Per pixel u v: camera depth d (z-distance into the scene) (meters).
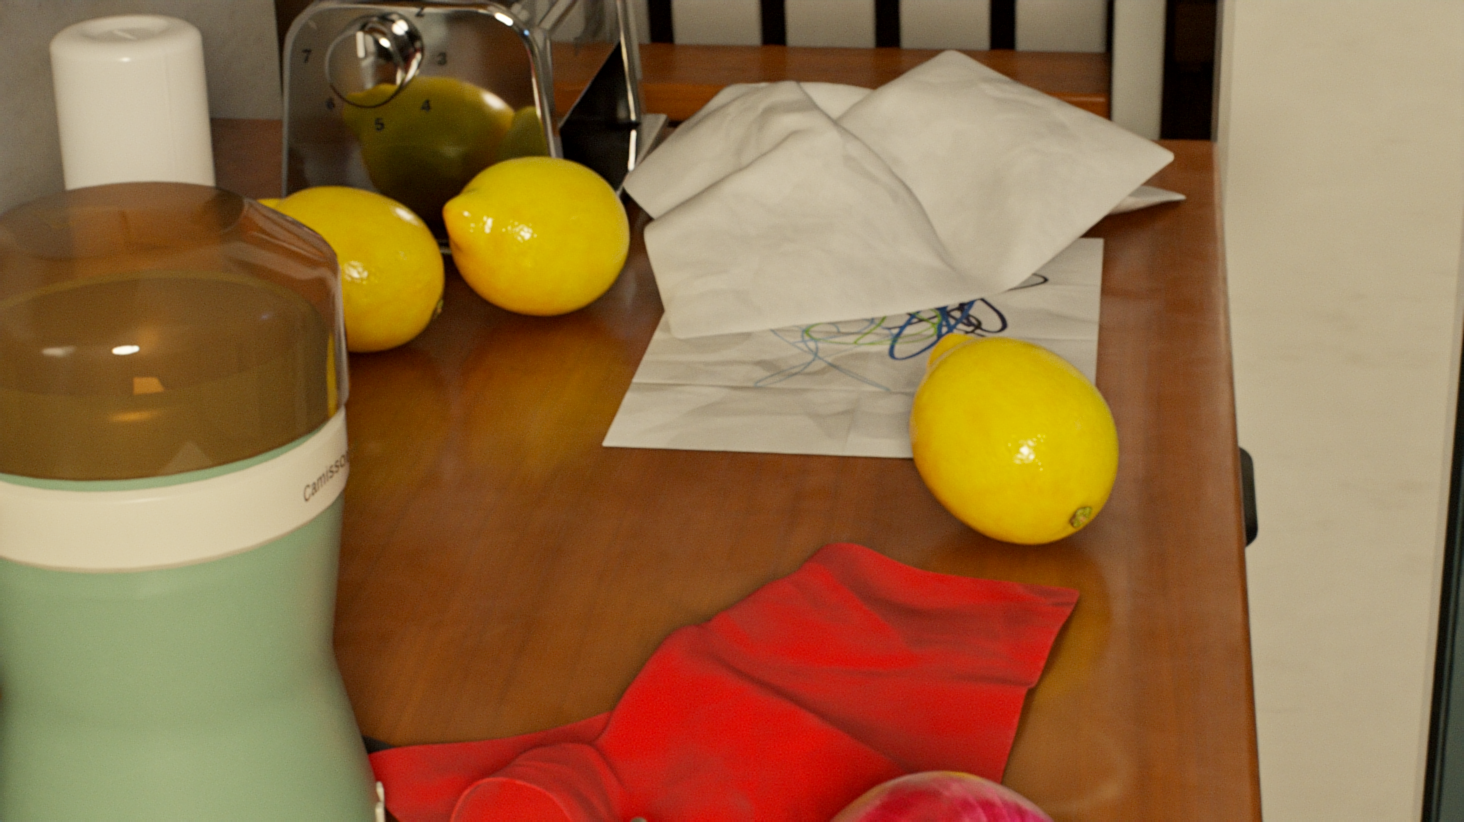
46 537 0.630
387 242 1.034
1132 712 0.790
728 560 0.887
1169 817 0.737
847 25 1.939
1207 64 4.713
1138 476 0.943
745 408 1.003
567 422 0.996
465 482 0.948
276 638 0.659
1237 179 1.328
